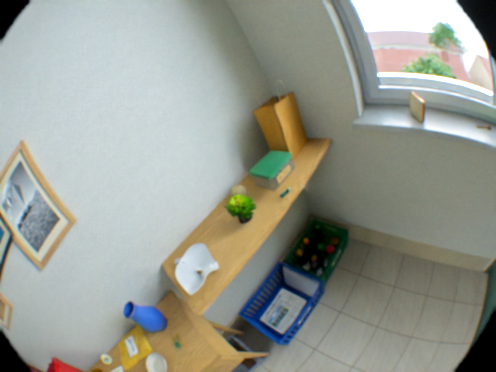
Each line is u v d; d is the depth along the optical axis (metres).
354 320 0.745
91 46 0.293
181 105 0.579
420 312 0.476
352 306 0.828
